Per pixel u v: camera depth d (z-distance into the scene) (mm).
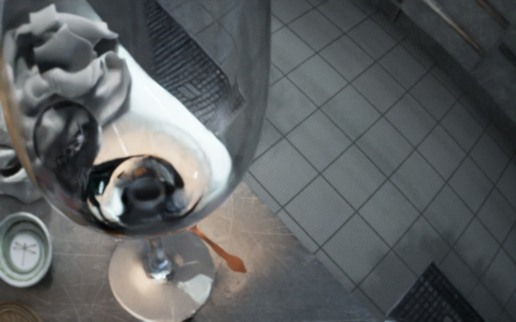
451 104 1714
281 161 1500
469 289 1399
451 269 1422
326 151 1539
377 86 1687
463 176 1582
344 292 470
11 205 451
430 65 1783
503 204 1560
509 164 1643
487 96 1653
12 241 426
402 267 1404
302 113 1586
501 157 1650
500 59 1396
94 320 417
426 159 1586
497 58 1406
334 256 1391
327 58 1706
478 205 1541
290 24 1752
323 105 1613
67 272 433
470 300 1382
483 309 1372
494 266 1447
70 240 448
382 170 1540
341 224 1439
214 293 451
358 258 1399
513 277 1438
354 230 1436
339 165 1524
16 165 467
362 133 1589
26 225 434
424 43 1774
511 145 1686
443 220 1495
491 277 1427
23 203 455
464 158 1616
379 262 1402
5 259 414
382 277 1382
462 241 1471
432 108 1688
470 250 1461
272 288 462
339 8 1835
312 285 469
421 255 1430
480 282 1414
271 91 1606
